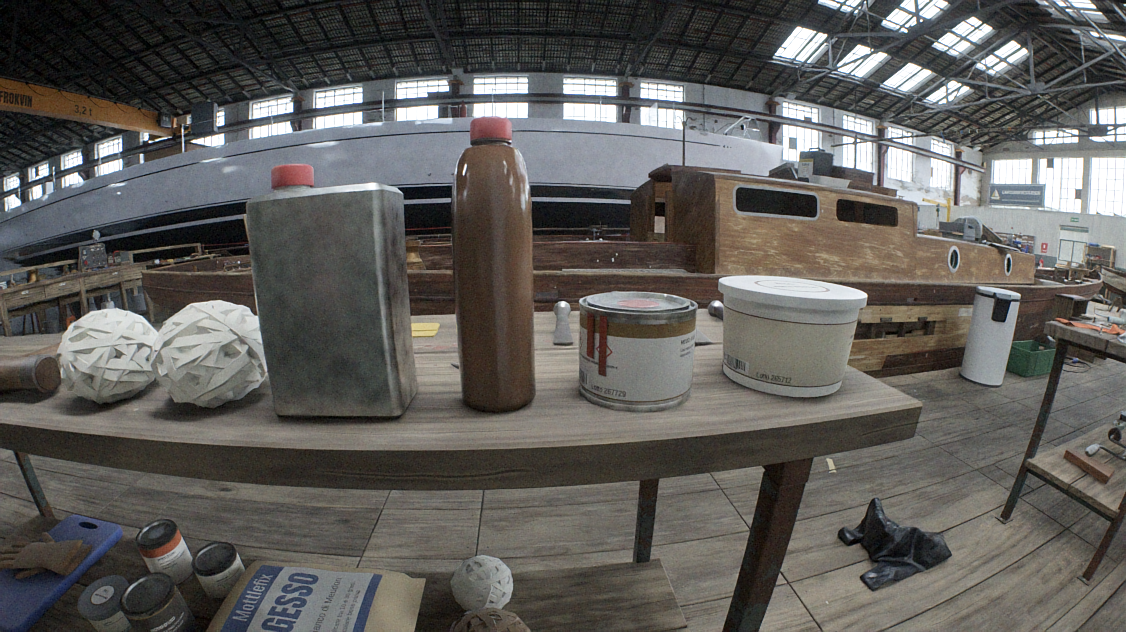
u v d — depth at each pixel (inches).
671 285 90.28
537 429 11.82
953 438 66.10
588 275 88.75
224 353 11.59
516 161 11.46
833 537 46.23
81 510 39.73
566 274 88.70
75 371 9.81
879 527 41.74
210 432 10.44
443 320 25.33
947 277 132.07
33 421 9.08
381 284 11.04
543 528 51.69
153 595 17.92
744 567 14.95
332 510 52.18
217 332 11.46
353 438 10.91
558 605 28.13
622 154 390.29
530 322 12.84
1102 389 78.31
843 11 405.27
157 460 9.91
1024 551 35.23
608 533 50.70
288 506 51.66
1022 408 74.48
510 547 48.06
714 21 461.42
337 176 320.07
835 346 12.96
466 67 553.03
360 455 10.59
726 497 57.00
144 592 17.87
